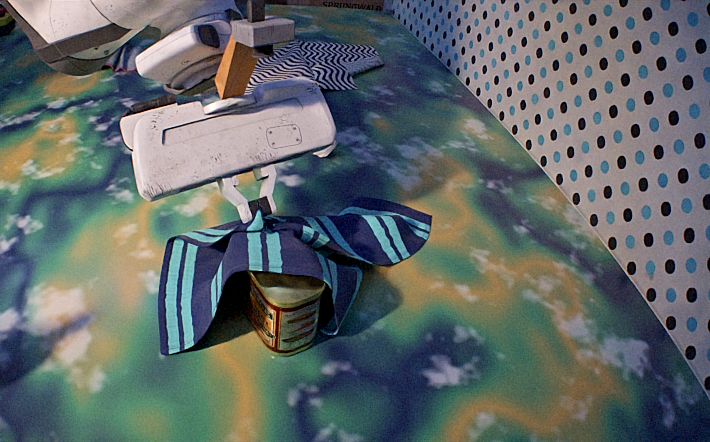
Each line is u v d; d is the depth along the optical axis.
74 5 0.343
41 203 0.561
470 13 1.014
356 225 0.589
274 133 0.459
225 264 0.436
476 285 0.571
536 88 0.819
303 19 1.299
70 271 0.485
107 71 0.898
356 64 1.041
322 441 0.390
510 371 0.476
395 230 0.593
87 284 0.476
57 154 0.651
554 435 0.416
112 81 0.862
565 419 0.432
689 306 0.508
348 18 1.364
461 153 0.815
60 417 0.349
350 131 0.815
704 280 0.485
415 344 0.491
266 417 0.400
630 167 0.614
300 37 1.167
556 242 0.661
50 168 0.622
